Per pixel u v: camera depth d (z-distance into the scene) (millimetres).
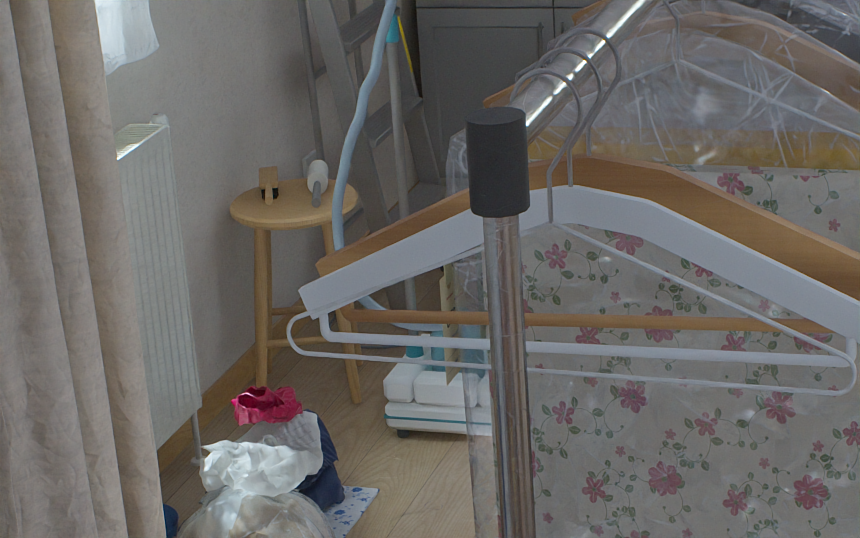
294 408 4168
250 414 4133
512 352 1182
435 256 1353
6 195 3303
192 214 4731
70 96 3556
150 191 4242
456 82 6022
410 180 6187
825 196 1588
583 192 1304
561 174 1353
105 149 3594
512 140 1131
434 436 4696
